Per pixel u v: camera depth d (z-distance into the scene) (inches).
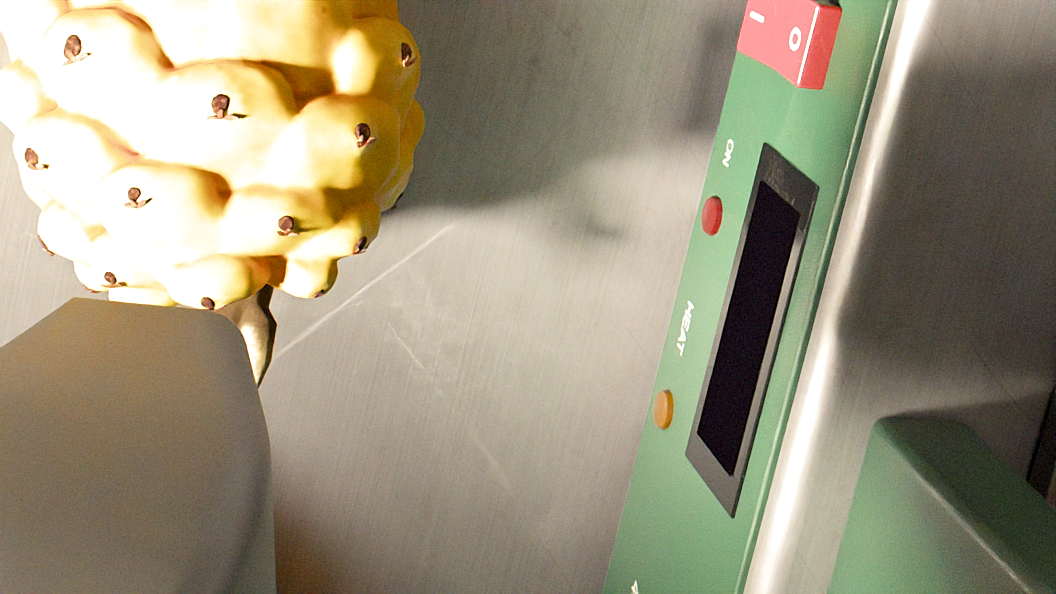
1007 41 13.74
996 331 14.44
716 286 15.33
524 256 16.13
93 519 5.71
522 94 15.71
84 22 11.81
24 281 14.22
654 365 17.04
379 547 16.24
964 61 13.62
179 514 5.79
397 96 12.94
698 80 16.45
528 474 16.74
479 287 16.01
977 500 13.04
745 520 14.27
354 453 15.89
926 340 14.15
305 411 15.58
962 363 14.37
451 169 15.59
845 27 13.99
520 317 16.27
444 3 15.17
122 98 11.91
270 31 12.13
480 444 16.43
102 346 6.99
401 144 13.23
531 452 16.69
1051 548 12.58
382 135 12.65
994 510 12.95
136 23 11.87
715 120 16.64
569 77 15.87
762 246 14.59
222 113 11.84
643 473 16.09
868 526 13.91
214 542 5.69
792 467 14.00
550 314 16.40
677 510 15.37
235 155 12.05
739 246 14.98
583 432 16.88
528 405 16.54
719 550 14.59
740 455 14.43
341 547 16.07
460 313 15.99
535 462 16.73
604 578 17.42
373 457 15.98
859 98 13.63
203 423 6.42
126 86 11.86
